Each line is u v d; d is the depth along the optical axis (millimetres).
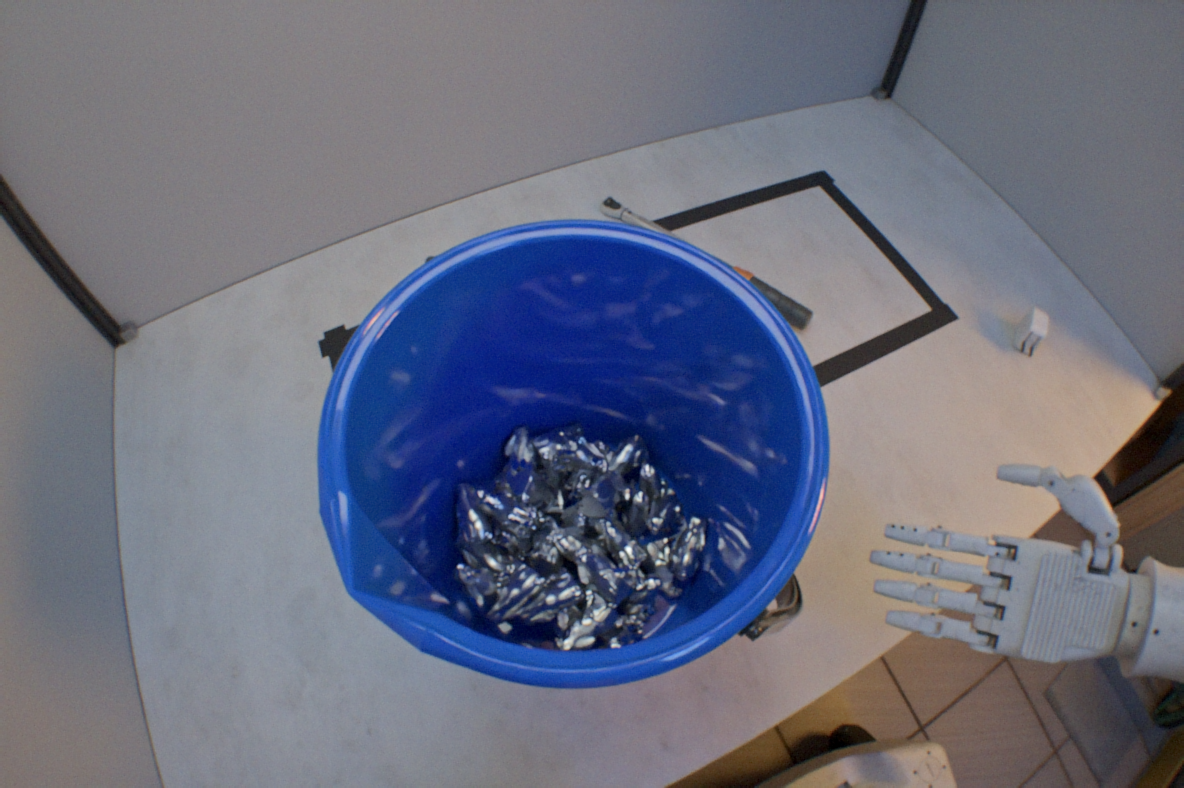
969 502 553
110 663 411
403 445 385
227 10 437
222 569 506
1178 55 434
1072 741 1054
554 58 656
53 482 431
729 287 349
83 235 521
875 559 377
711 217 755
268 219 648
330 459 285
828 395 619
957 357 649
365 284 690
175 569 502
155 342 645
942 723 1120
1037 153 720
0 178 403
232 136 543
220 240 634
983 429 598
